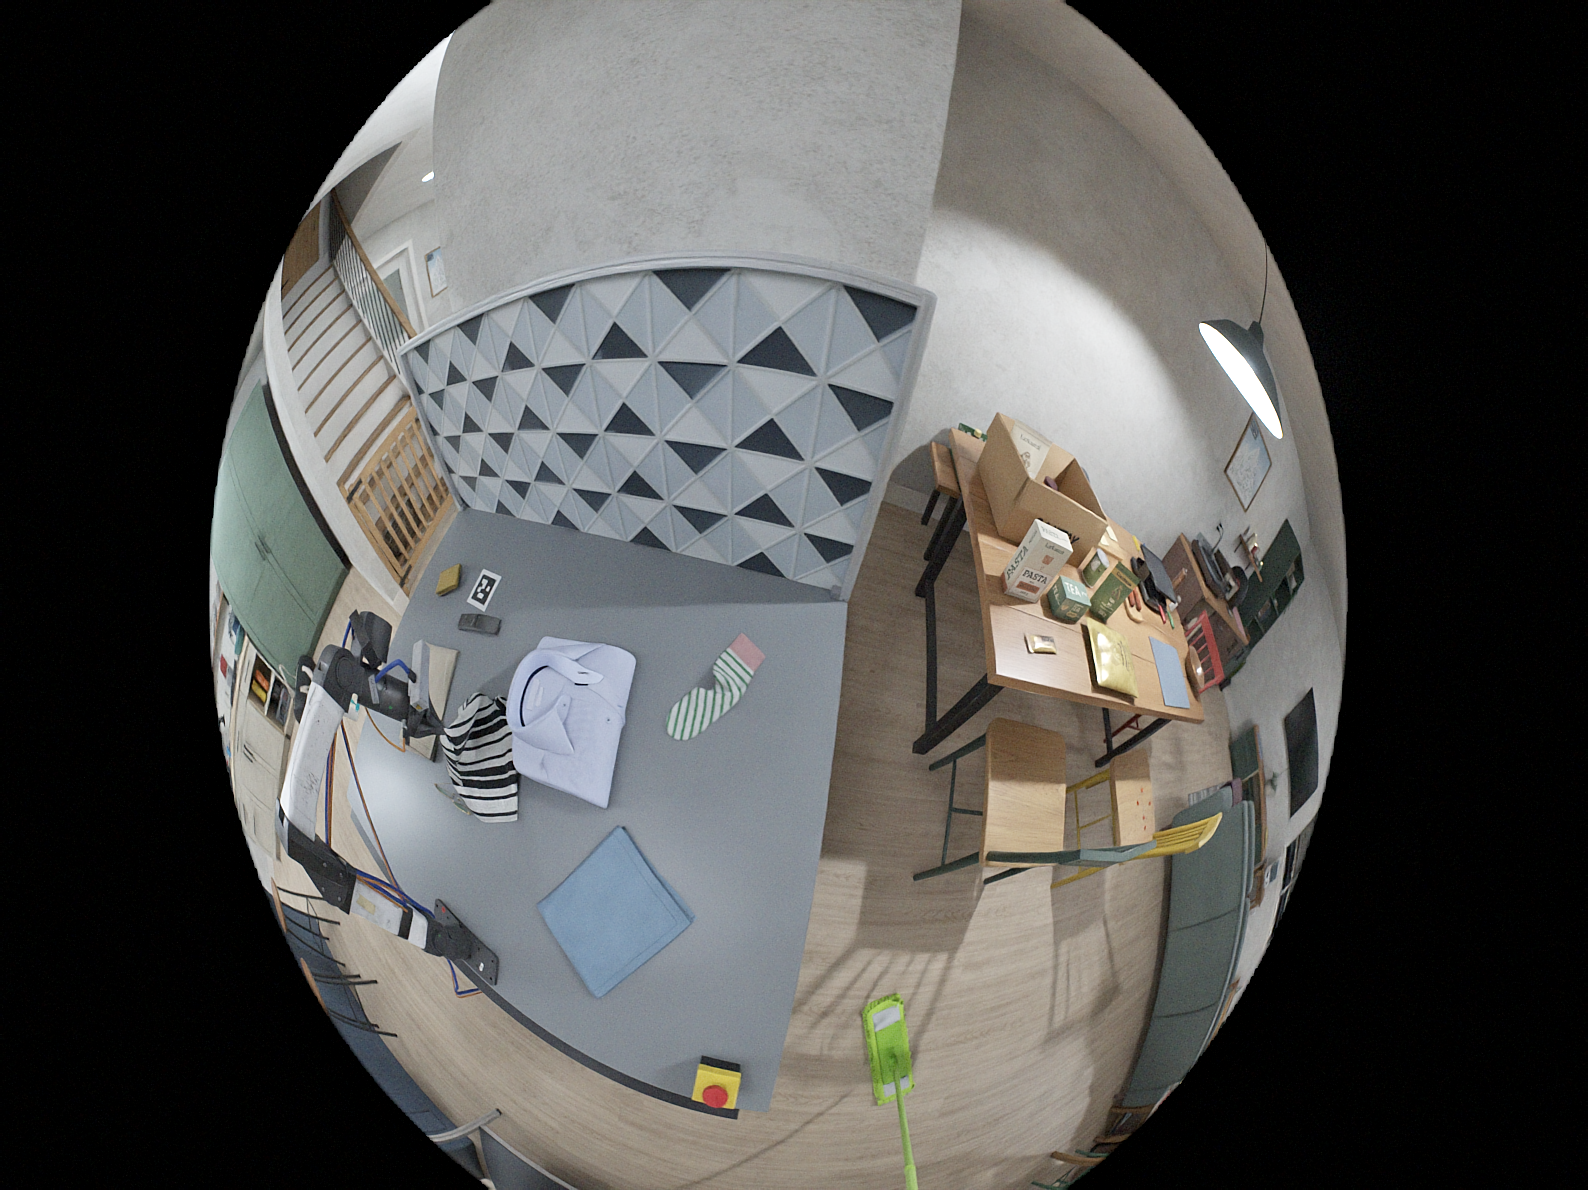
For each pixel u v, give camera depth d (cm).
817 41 13.5
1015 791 82.3
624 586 75.0
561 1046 24.8
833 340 42.6
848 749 133.5
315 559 85.6
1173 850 40.1
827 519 66.0
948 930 95.0
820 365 45.7
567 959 35.7
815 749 62.1
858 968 89.1
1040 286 92.3
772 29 12.2
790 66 17.5
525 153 22.7
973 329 121.9
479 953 28.8
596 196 33.5
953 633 164.3
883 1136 40.9
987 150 58.5
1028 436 87.4
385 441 94.1
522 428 60.0
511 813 46.4
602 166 29.3
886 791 125.6
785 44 14.4
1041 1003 65.9
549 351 46.9
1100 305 80.7
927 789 126.1
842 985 85.4
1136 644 77.5
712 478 64.1
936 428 165.0
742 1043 32.9
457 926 29.2
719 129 26.3
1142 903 76.1
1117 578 70.5
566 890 42.0
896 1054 65.1
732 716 63.8
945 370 141.5
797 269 34.6
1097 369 103.0
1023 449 90.1
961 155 65.4
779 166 30.7
